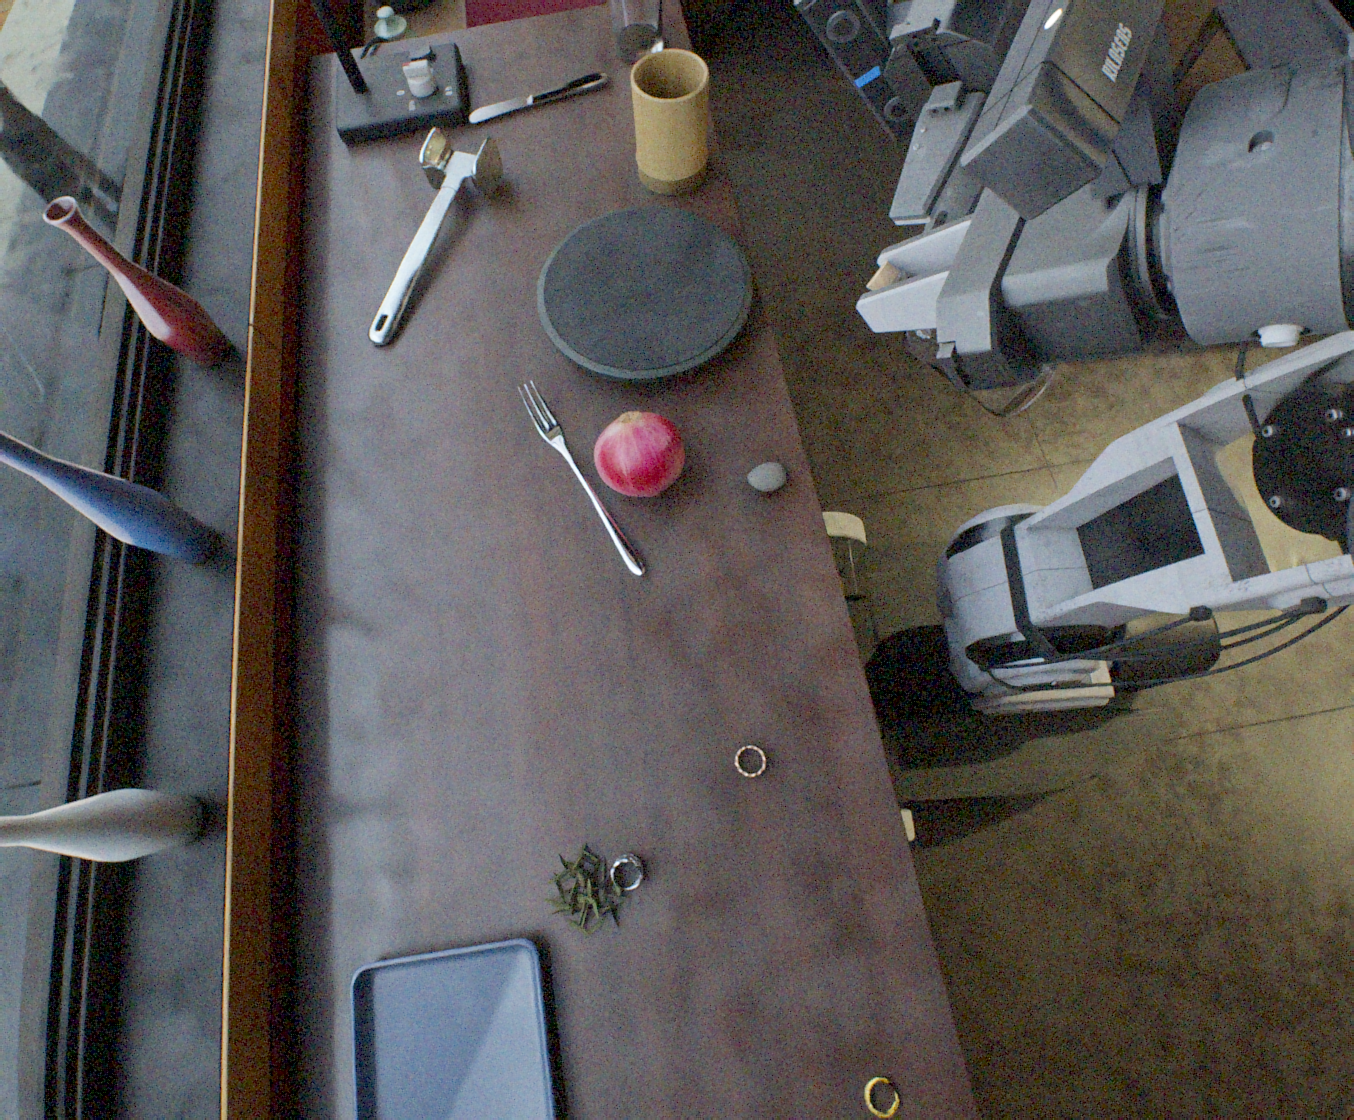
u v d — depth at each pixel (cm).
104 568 46.8
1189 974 114.2
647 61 59.6
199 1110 38.4
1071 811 123.6
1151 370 152.0
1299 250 19.0
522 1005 44.7
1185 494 54.4
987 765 111.1
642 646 52.4
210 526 50.5
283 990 45.4
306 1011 45.5
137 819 37.9
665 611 53.2
